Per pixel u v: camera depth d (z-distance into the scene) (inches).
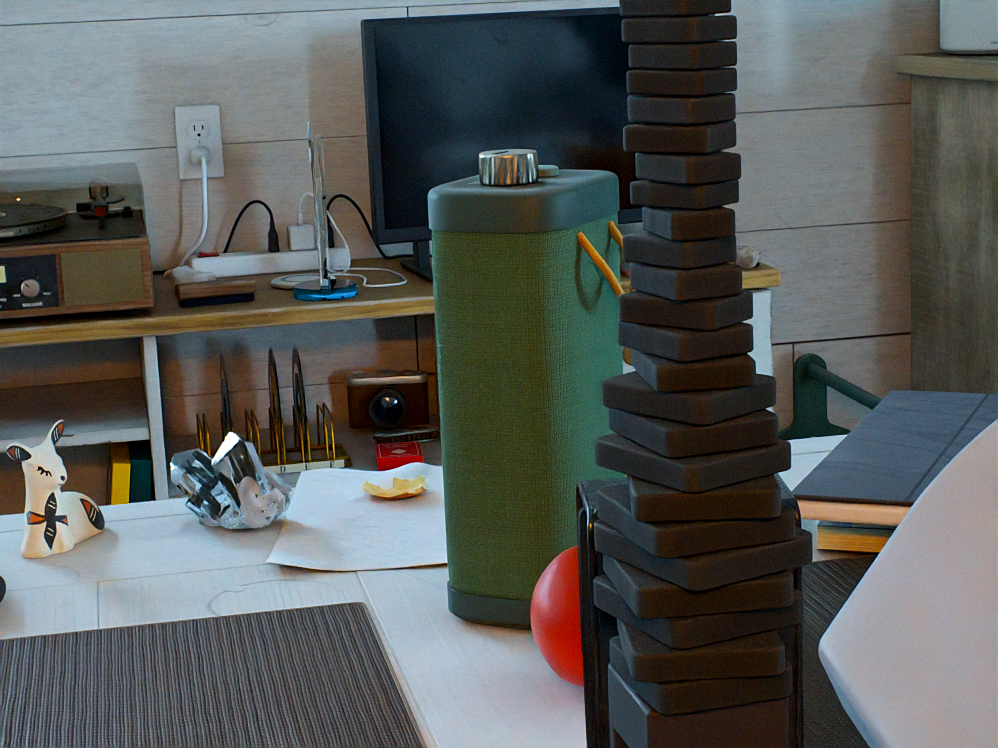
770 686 21.68
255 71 118.64
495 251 33.81
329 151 120.54
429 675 33.28
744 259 111.07
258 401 122.64
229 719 31.45
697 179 20.71
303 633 35.40
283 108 119.44
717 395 21.02
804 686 31.86
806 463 45.98
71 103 116.69
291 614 36.51
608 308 35.60
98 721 31.66
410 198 112.54
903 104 128.04
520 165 34.73
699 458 21.11
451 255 34.23
